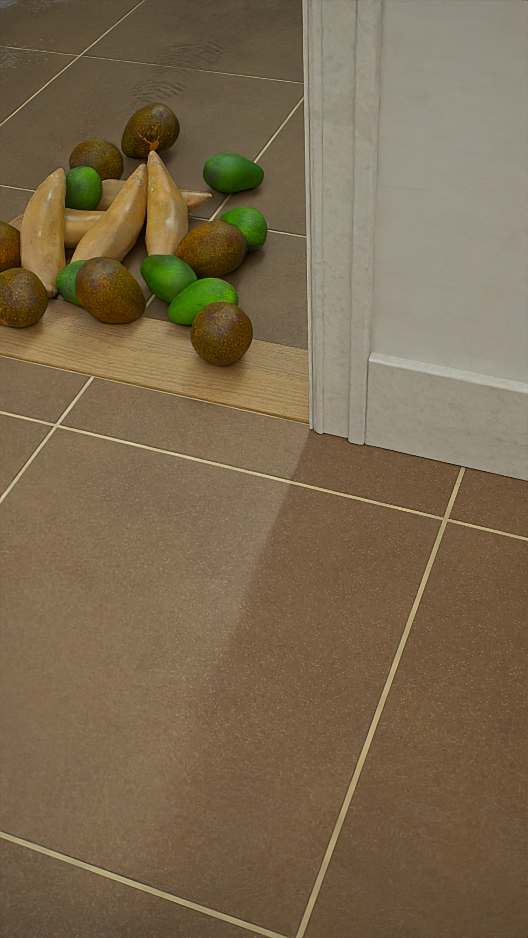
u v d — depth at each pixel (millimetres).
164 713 917
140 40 1932
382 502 1086
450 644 956
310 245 994
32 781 876
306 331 1291
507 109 845
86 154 1479
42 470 1138
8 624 993
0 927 789
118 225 1369
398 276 996
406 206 941
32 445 1167
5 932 787
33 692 938
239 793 861
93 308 1261
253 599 1002
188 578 1024
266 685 934
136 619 991
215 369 1242
